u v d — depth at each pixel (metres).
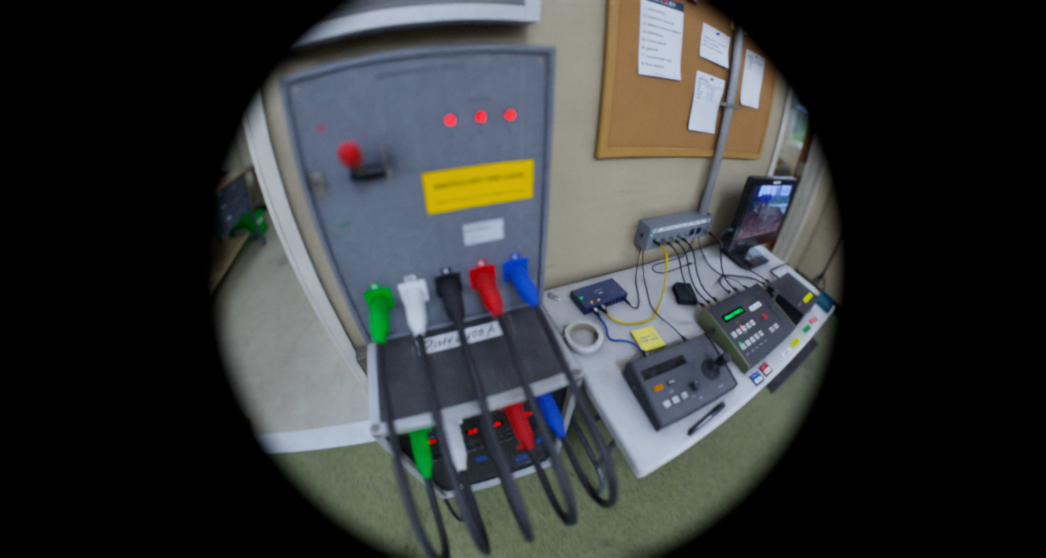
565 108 0.649
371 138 0.401
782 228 1.821
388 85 0.366
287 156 0.474
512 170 0.523
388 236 0.505
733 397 0.610
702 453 1.106
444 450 0.374
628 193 0.869
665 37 0.593
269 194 0.485
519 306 0.723
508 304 0.714
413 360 0.649
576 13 0.515
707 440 1.156
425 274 0.580
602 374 0.697
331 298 0.698
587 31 0.549
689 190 0.964
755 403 1.275
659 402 0.585
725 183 1.023
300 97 0.318
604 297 0.879
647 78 0.653
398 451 0.363
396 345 0.681
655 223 0.930
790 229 1.739
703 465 1.056
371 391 0.571
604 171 0.792
